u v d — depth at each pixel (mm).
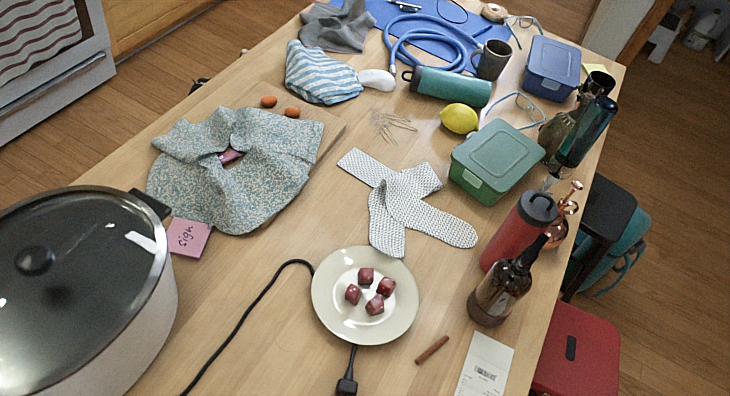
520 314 996
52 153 2130
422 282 1001
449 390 875
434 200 1141
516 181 1121
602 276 2262
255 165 1051
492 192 1111
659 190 2699
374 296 929
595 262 1613
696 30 3678
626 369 1993
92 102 2349
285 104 1216
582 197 1236
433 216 1106
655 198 2653
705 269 2404
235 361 839
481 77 1460
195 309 882
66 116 2268
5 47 1770
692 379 2019
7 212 717
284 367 847
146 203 811
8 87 1936
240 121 1131
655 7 2393
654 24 2446
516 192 1205
